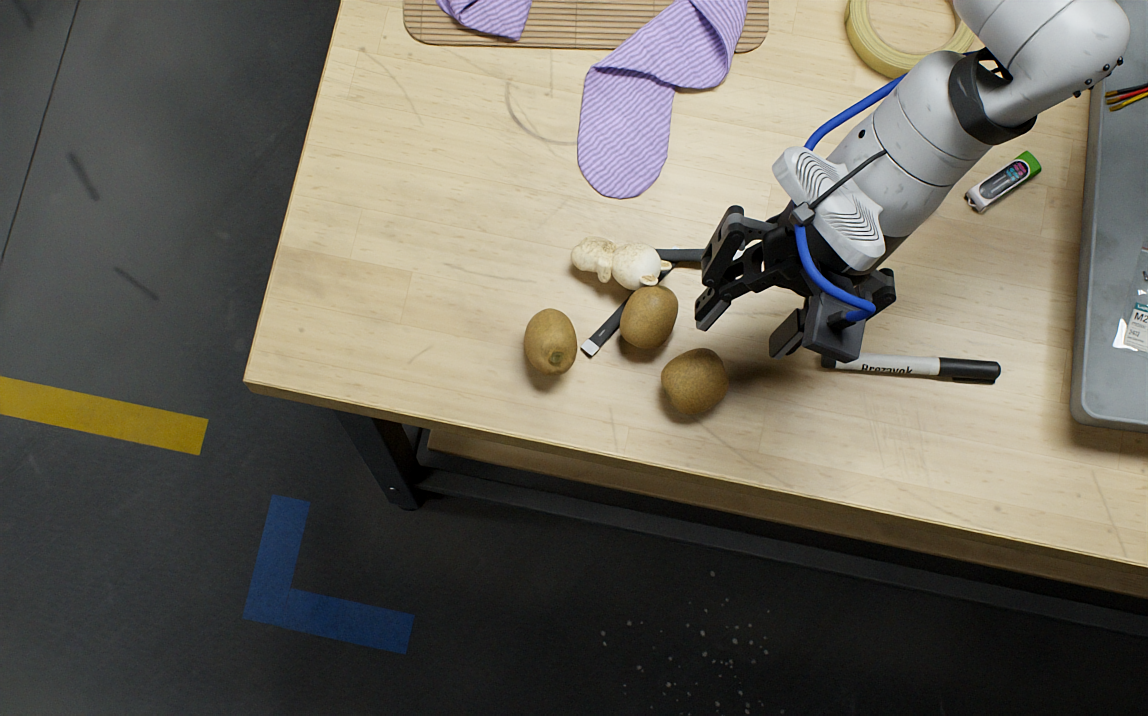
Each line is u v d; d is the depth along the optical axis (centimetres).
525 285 131.2
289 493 214.2
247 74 227.5
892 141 104.9
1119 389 128.9
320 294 131.0
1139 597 192.9
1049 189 133.1
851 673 209.1
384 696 208.4
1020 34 96.9
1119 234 131.8
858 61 135.6
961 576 211.9
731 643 209.9
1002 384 129.4
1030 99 98.1
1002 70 106.2
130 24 229.2
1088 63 96.0
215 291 220.4
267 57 228.1
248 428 216.2
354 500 214.0
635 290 130.6
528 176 133.3
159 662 209.3
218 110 226.3
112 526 213.2
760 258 118.1
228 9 229.7
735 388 129.3
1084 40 95.5
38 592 211.3
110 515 213.6
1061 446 128.3
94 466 215.0
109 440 215.8
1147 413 128.5
